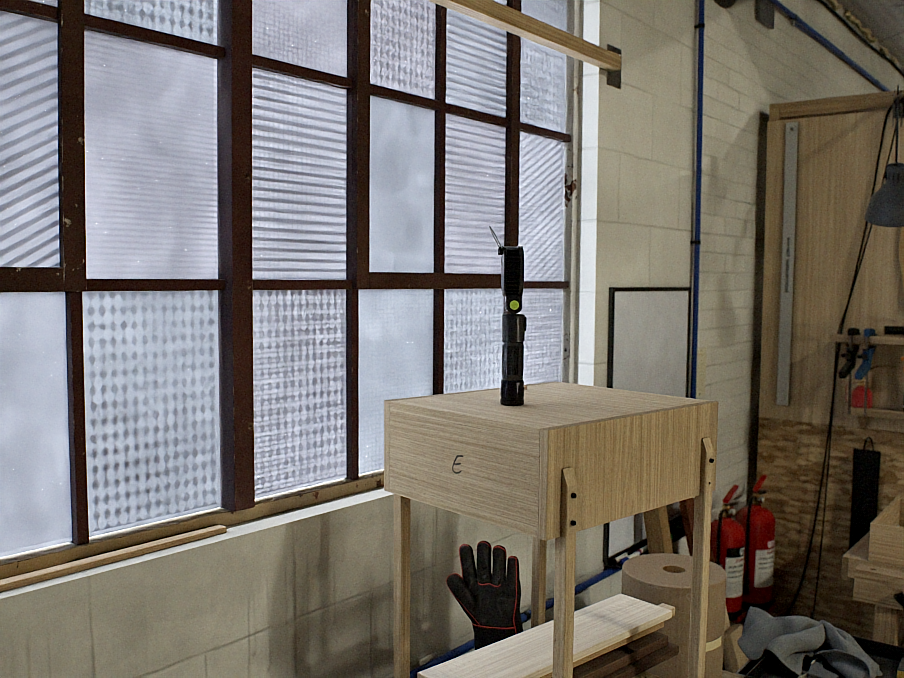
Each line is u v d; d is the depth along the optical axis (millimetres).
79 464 1477
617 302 2762
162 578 1528
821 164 3510
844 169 3453
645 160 2889
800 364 3606
